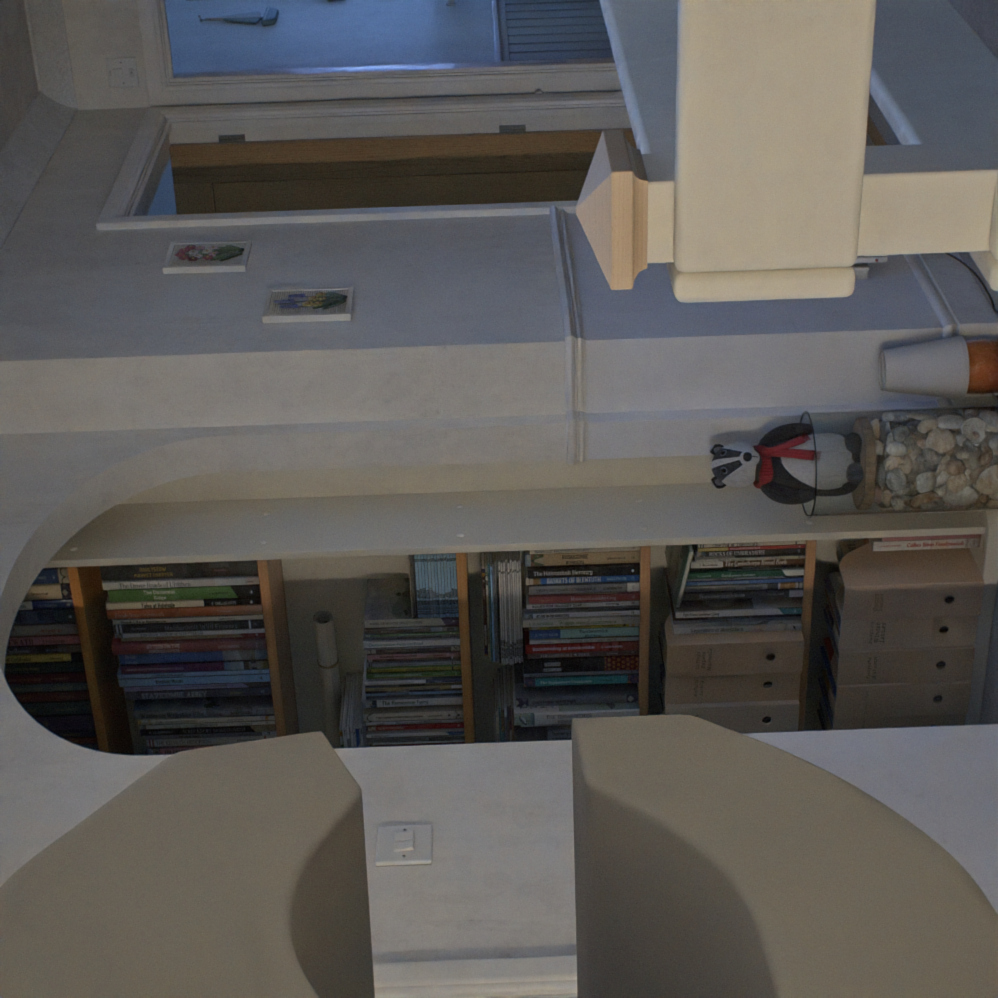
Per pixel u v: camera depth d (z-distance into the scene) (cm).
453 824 284.9
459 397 398.7
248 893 13.1
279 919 12.6
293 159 529.1
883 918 12.3
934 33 261.0
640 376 397.2
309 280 424.4
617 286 191.9
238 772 16.3
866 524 398.5
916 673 411.9
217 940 12.4
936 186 189.2
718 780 15.3
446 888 272.5
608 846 15.2
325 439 398.1
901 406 400.0
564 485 415.7
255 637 407.3
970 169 189.0
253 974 11.9
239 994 11.7
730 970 13.3
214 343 396.6
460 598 403.0
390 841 280.6
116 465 387.7
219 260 431.9
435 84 533.3
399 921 266.8
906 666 410.8
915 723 419.6
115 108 536.6
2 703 315.5
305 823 14.5
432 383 396.9
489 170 531.8
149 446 394.0
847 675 411.7
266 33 598.8
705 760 15.9
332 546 396.9
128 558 395.3
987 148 194.2
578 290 414.0
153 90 532.3
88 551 398.0
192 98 533.7
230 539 400.6
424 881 274.0
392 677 414.5
